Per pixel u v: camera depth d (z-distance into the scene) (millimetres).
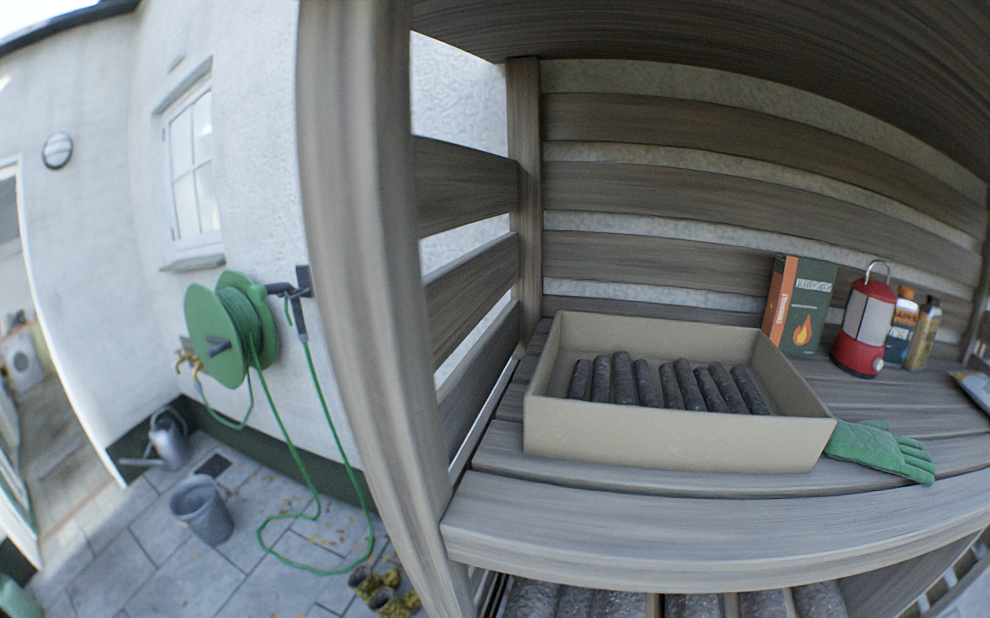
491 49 434
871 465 231
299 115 152
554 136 571
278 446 1388
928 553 189
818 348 532
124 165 1019
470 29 320
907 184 339
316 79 141
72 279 845
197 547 987
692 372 445
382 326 193
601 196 594
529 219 624
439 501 275
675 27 269
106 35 498
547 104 548
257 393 1261
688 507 268
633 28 301
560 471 329
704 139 492
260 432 1401
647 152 566
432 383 249
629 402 391
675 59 434
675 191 549
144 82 799
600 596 532
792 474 273
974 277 292
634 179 564
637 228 632
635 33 321
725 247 559
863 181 393
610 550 239
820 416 263
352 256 180
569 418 320
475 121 629
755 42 243
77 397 894
